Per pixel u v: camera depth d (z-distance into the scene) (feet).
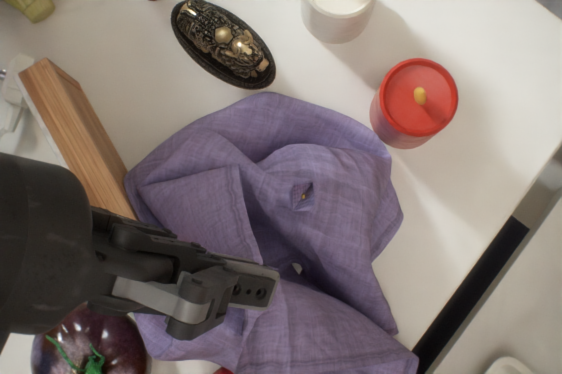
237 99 2.374
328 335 1.940
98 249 1.467
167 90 2.378
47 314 1.419
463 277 2.347
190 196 1.985
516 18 2.376
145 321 2.161
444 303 2.345
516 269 2.802
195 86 2.377
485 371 2.687
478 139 2.362
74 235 1.407
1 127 2.378
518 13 2.376
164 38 2.384
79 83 2.381
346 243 2.075
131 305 1.461
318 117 2.300
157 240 1.567
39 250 1.370
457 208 2.354
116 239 1.517
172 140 2.228
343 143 2.328
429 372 2.833
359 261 2.097
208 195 1.955
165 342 2.152
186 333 1.450
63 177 1.451
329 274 2.155
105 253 1.457
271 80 2.361
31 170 1.418
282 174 2.048
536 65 2.369
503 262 3.747
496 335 2.793
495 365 2.675
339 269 2.118
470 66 2.371
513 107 2.365
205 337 2.056
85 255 1.416
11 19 2.392
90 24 2.388
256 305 1.724
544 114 2.363
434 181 2.358
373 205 2.131
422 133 2.086
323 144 2.332
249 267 1.722
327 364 1.924
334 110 2.370
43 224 1.377
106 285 1.445
